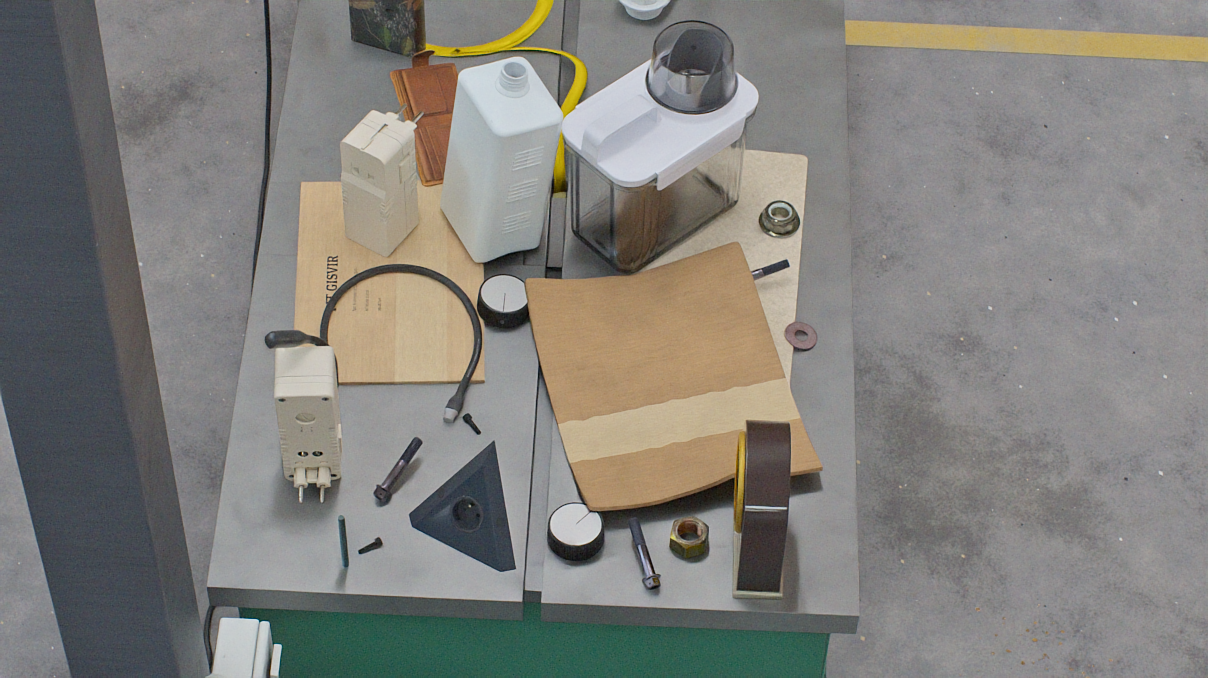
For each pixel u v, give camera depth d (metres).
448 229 2.654
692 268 2.610
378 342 2.563
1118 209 3.691
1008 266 3.623
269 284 2.611
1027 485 3.394
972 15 3.927
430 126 2.737
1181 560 3.324
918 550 3.329
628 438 2.495
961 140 3.768
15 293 1.785
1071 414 3.466
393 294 2.600
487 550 2.405
